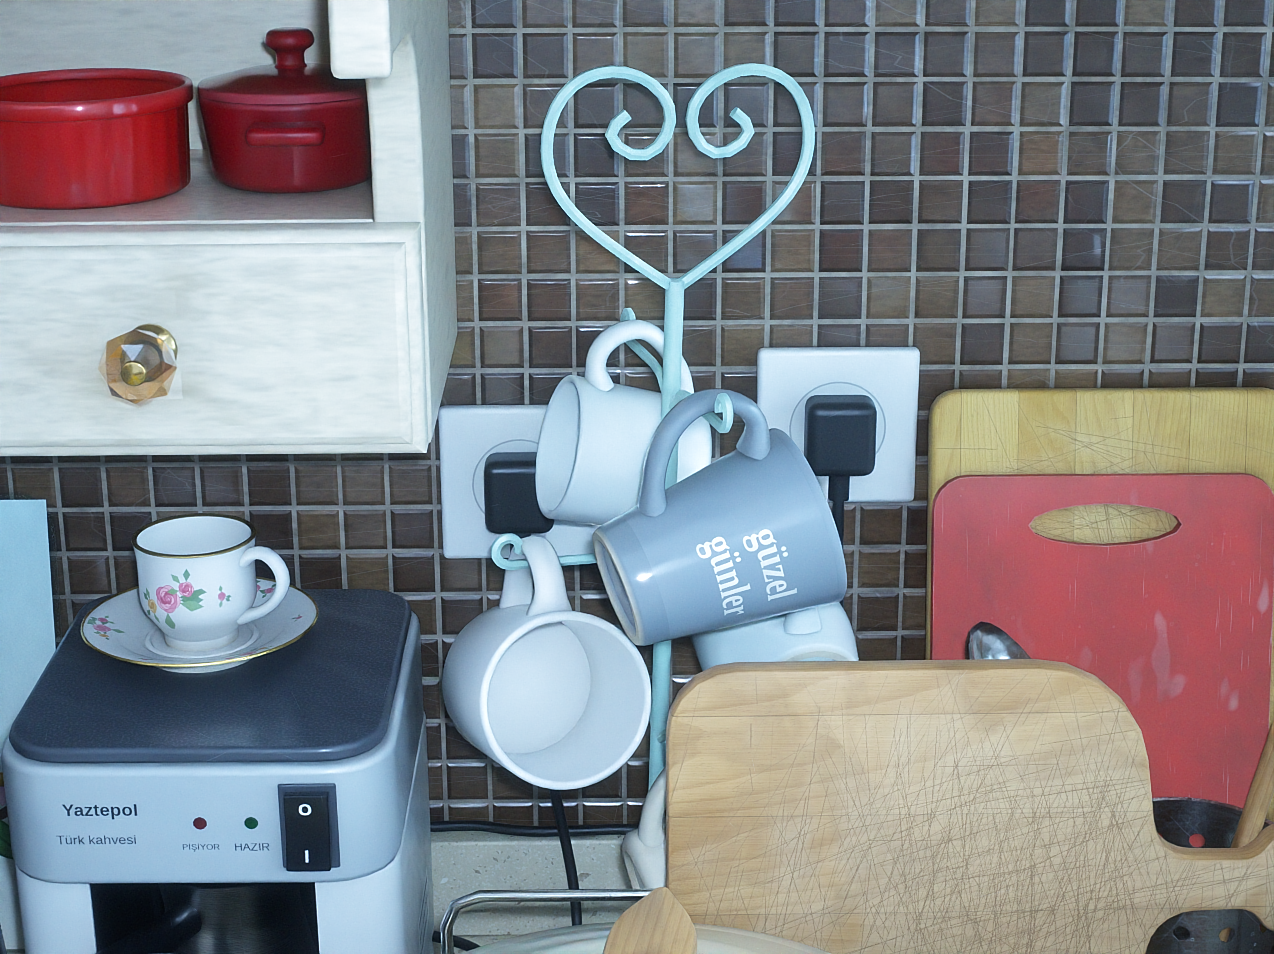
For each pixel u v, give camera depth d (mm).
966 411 1124
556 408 1098
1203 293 1123
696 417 954
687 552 949
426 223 933
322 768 961
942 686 917
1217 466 1130
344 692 1016
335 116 956
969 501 1122
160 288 908
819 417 1107
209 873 975
